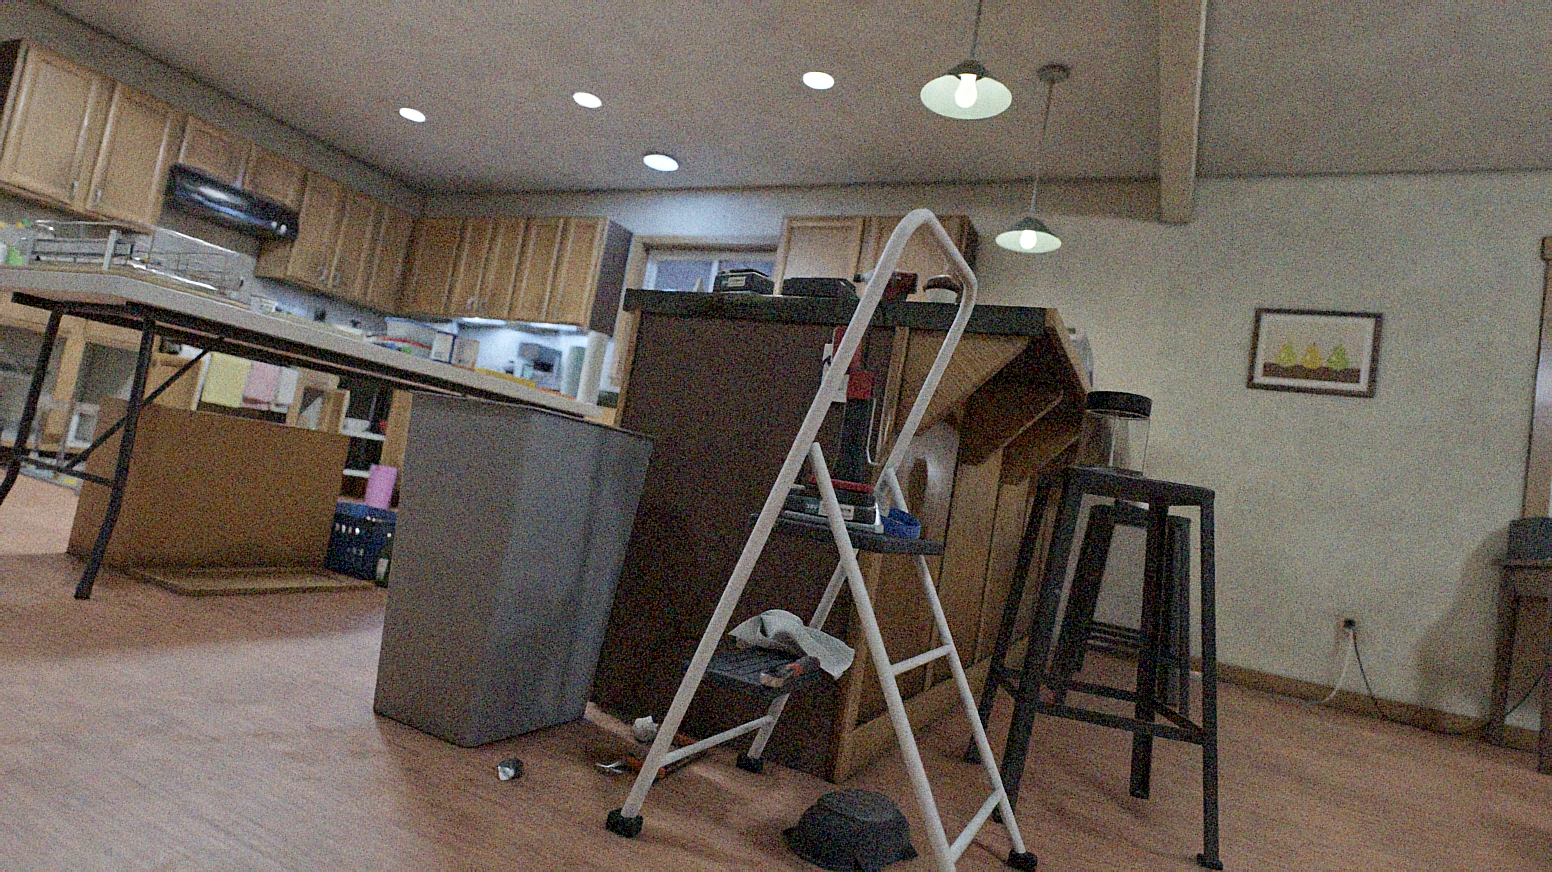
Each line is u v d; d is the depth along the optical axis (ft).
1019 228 10.935
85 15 14.773
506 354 19.947
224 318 6.782
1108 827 5.044
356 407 20.897
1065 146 13.438
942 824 4.619
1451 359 11.875
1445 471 11.719
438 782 4.030
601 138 16.352
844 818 3.931
